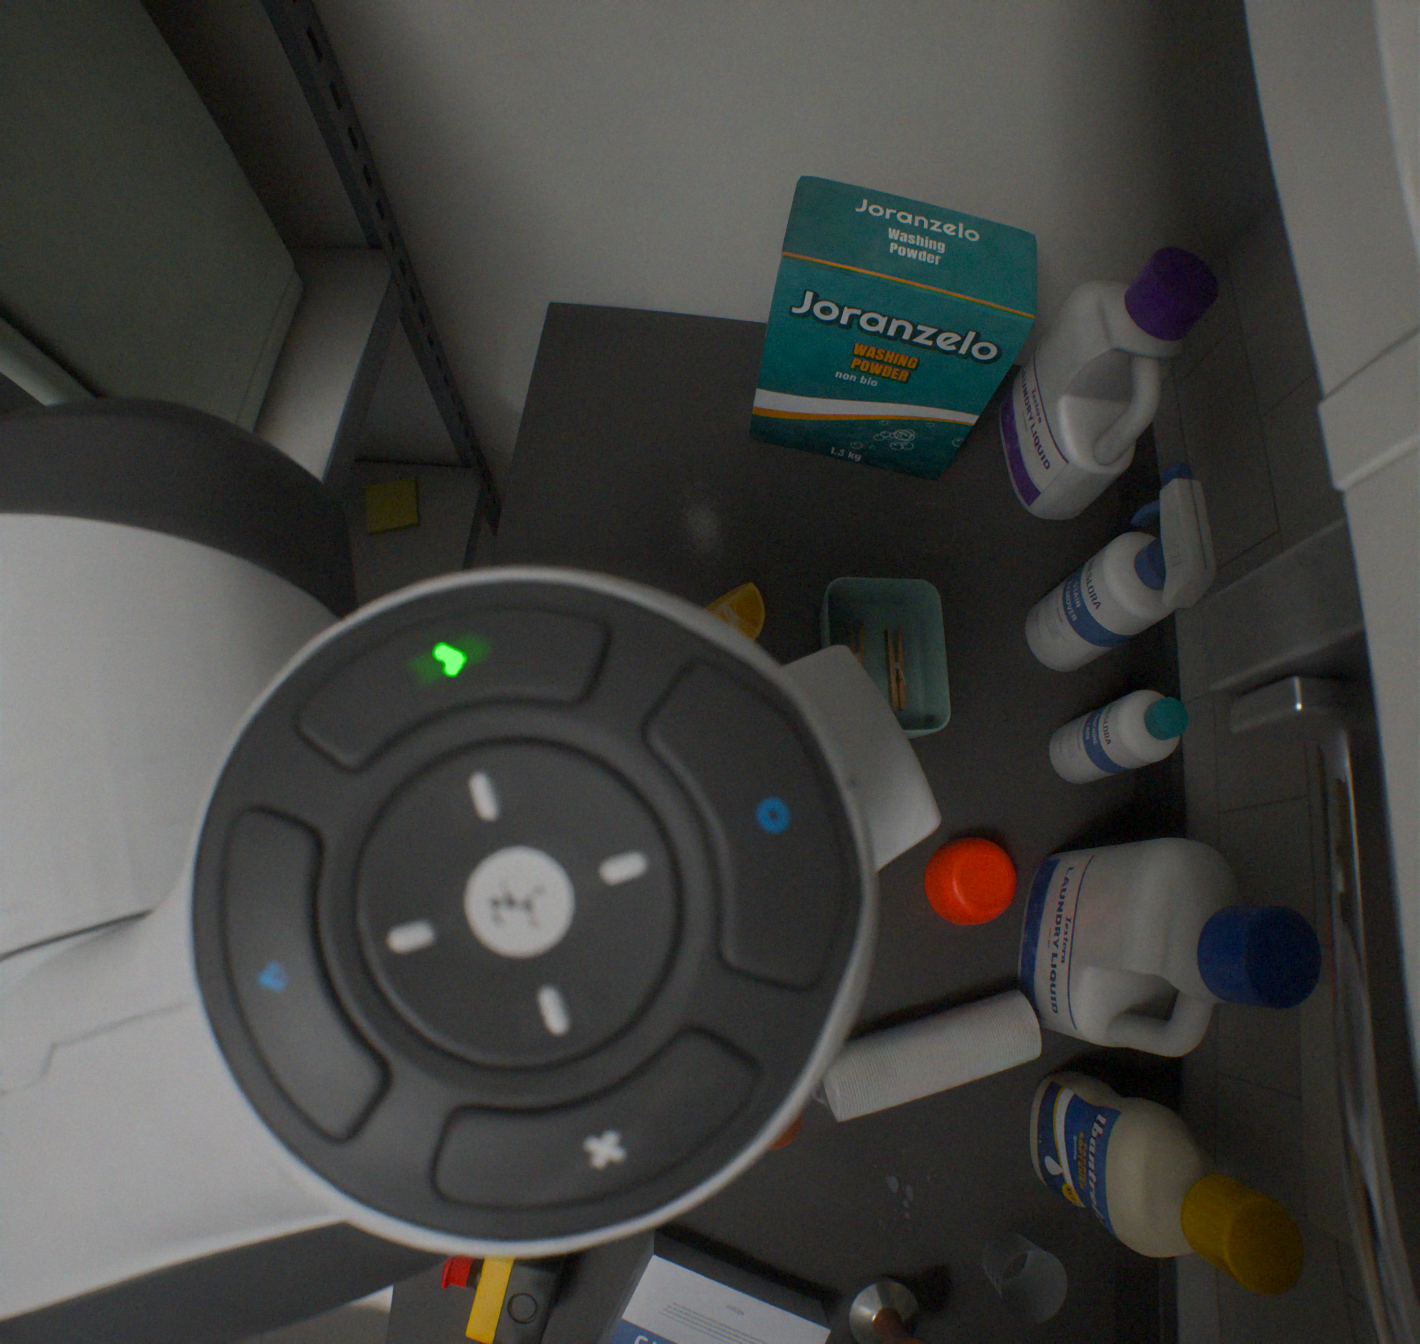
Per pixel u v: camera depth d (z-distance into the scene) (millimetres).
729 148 570
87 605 114
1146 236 590
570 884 75
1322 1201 407
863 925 86
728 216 642
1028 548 723
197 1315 101
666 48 489
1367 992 126
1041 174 552
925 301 514
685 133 559
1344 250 120
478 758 75
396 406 975
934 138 537
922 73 486
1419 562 103
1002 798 661
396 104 541
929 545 717
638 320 763
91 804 106
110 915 103
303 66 507
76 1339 98
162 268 462
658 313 767
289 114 550
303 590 148
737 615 658
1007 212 595
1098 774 620
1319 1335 404
